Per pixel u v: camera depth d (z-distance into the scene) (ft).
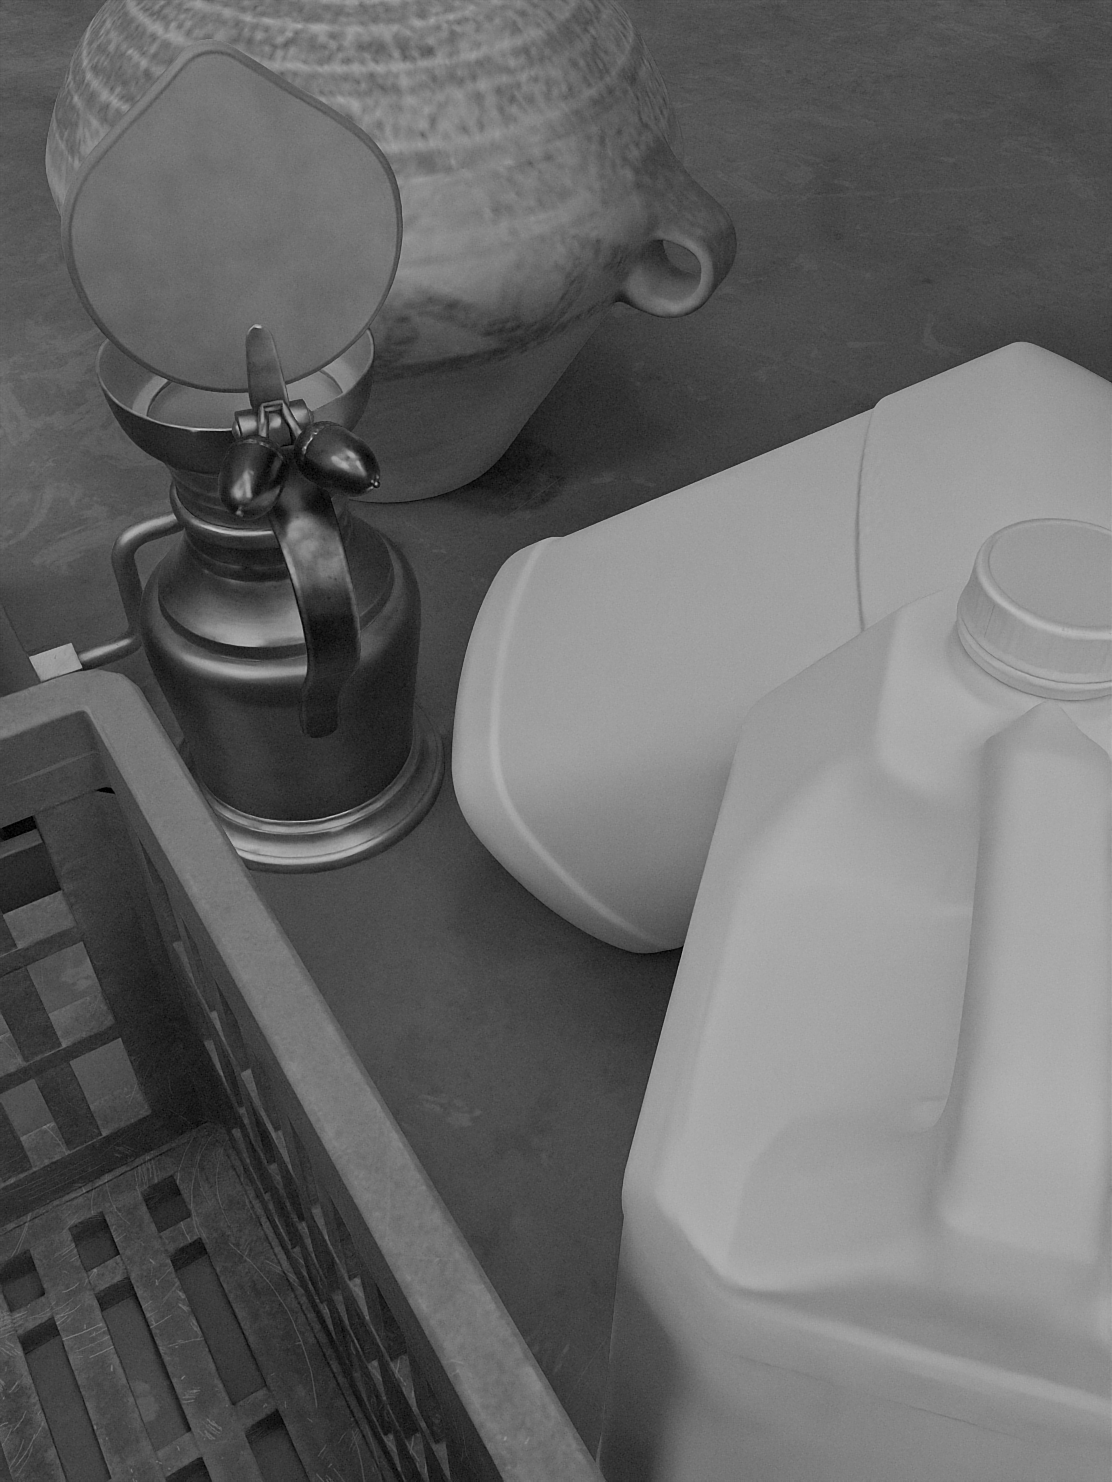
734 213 3.305
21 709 1.137
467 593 2.353
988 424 1.335
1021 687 1.030
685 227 2.084
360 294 1.385
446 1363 0.790
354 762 1.863
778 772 1.127
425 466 2.389
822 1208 0.840
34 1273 1.553
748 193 3.376
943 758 1.018
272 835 1.923
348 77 1.863
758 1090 0.944
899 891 1.032
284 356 1.397
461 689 1.655
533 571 1.715
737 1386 0.939
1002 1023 0.763
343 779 1.878
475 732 1.603
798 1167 0.875
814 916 1.042
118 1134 1.546
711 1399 0.968
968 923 0.992
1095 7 4.212
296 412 1.427
